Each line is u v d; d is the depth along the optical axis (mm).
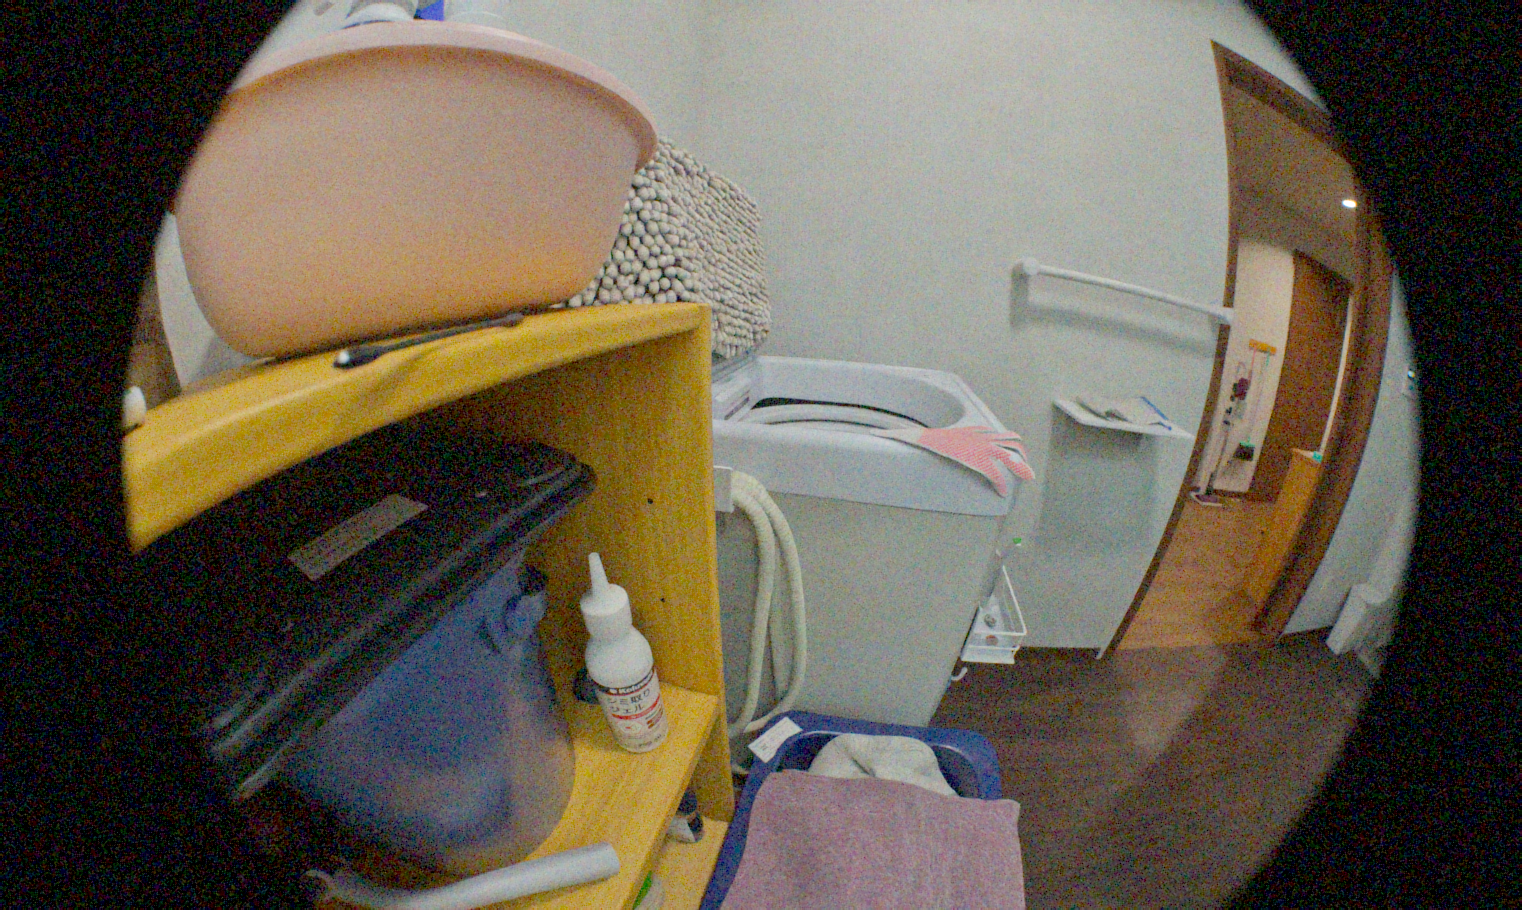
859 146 836
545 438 304
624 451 289
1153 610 1298
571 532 332
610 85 131
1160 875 399
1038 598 1112
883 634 576
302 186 68
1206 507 2083
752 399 928
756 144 885
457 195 110
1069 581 1068
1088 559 1031
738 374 832
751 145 888
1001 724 969
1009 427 977
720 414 714
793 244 956
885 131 808
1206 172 591
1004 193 792
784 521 505
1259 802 407
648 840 223
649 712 283
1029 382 927
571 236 171
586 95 133
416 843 121
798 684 604
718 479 466
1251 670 846
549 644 400
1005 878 320
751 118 862
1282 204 1326
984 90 709
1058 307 848
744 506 475
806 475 511
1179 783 609
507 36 84
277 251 73
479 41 78
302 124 57
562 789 231
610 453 293
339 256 90
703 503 287
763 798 466
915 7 658
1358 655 569
